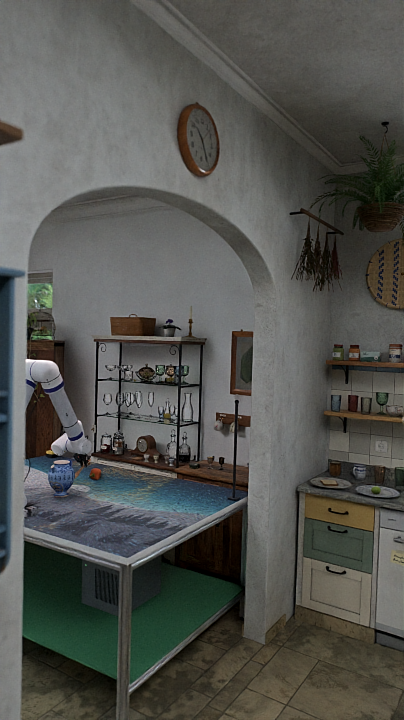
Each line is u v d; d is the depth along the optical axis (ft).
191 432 15.216
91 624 9.718
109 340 15.183
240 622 11.398
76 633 9.407
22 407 5.375
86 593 10.429
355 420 12.630
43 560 12.455
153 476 12.618
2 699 5.335
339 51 7.762
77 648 8.951
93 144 6.032
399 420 11.414
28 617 9.898
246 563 10.786
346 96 9.150
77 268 17.563
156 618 9.995
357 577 10.797
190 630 9.612
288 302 10.795
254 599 10.699
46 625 9.640
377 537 10.629
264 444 10.514
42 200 5.465
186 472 13.537
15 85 5.129
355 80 8.592
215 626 11.209
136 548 8.213
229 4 6.759
